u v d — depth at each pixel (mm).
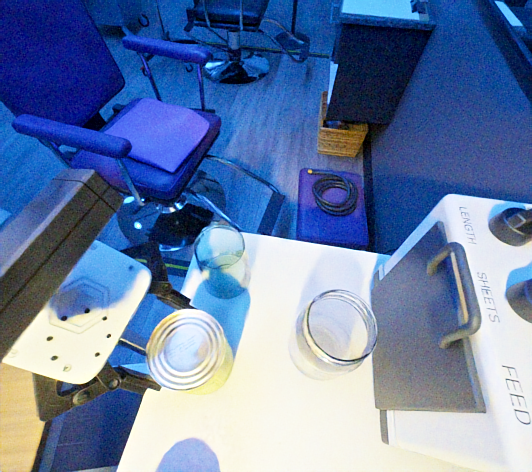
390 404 274
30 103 873
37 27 853
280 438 307
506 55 611
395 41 1059
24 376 364
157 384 257
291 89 2115
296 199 1526
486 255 213
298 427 312
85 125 1113
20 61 831
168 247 1333
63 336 198
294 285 405
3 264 120
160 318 1164
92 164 1004
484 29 707
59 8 898
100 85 1072
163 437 306
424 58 1048
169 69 2246
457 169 720
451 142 768
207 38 2550
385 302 325
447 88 839
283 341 362
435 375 210
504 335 181
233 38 2060
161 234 1362
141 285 241
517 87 564
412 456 301
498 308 191
